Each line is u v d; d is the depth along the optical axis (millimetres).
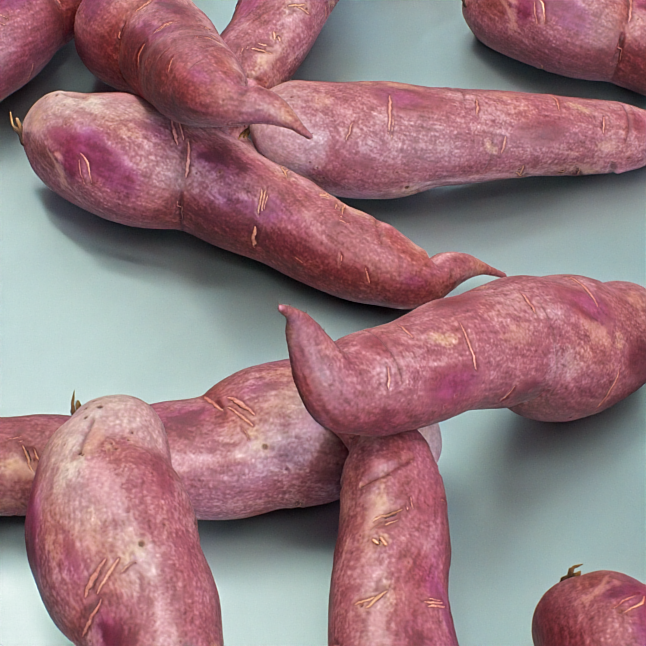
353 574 305
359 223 392
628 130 427
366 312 399
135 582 296
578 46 449
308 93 407
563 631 303
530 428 376
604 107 428
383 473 318
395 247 389
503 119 414
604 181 438
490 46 468
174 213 401
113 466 307
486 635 336
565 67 456
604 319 355
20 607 335
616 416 379
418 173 411
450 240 419
